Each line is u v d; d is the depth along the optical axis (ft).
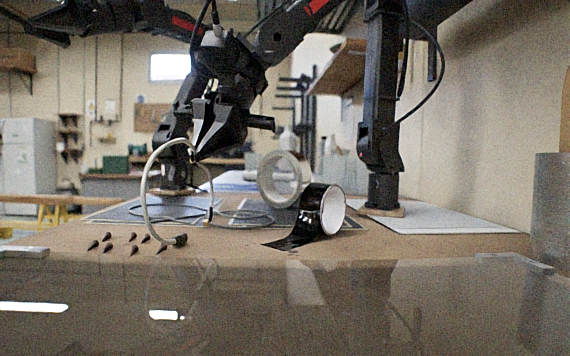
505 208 1.821
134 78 18.158
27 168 16.218
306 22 1.769
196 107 1.518
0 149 17.994
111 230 1.446
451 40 2.399
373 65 1.941
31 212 16.424
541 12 1.557
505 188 1.824
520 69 1.701
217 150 1.509
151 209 2.001
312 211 1.456
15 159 16.138
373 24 1.947
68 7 1.759
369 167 2.127
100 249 1.157
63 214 6.738
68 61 17.824
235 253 1.202
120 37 17.903
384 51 1.902
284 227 1.652
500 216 1.863
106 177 11.808
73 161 18.332
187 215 1.859
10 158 16.116
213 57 1.472
